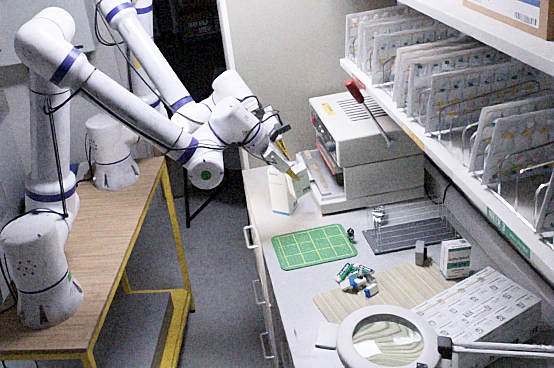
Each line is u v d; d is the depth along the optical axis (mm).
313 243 1751
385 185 1857
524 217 967
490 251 1569
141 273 3213
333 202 1865
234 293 2941
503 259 1502
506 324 1240
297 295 1555
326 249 1714
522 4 879
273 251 1750
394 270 1582
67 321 1640
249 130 1673
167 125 1542
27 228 1610
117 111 1501
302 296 1548
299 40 2090
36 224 1623
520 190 1041
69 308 1652
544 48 807
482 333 1215
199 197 3887
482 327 1230
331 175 1997
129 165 2349
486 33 917
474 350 935
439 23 1619
